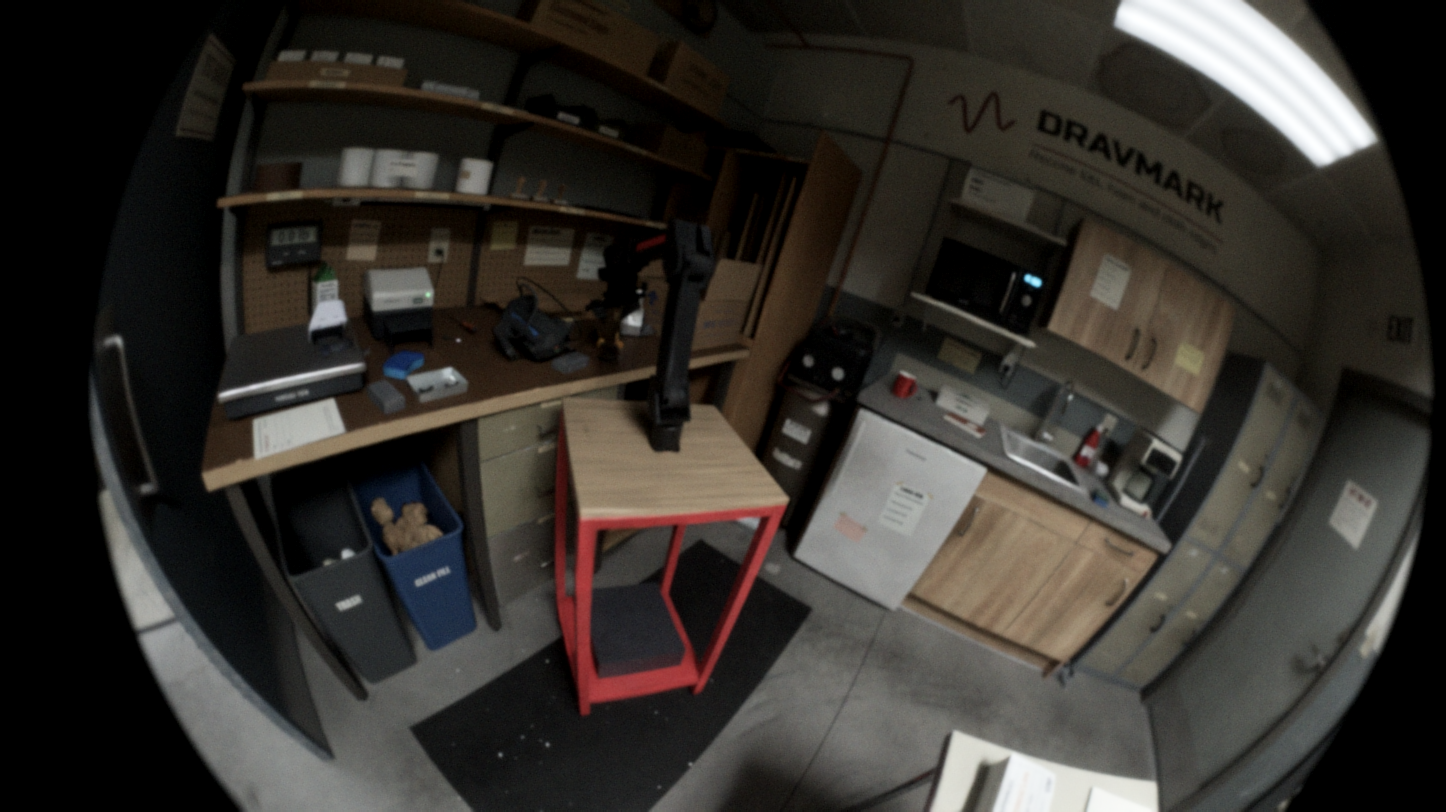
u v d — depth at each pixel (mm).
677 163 1433
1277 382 760
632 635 1007
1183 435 1331
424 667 774
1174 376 1142
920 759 968
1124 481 1342
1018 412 1780
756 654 1317
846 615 1616
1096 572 1207
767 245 1658
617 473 699
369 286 731
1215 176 967
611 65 974
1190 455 1259
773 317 1762
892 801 804
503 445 851
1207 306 1003
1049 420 1650
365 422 516
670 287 750
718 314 1499
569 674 1007
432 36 609
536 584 1129
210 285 323
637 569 1544
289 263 539
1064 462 1583
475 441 782
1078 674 1368
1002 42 1241
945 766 415
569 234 1443
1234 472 930
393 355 698
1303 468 671
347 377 532
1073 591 1262
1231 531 933
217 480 217
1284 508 744
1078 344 1374
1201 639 960
